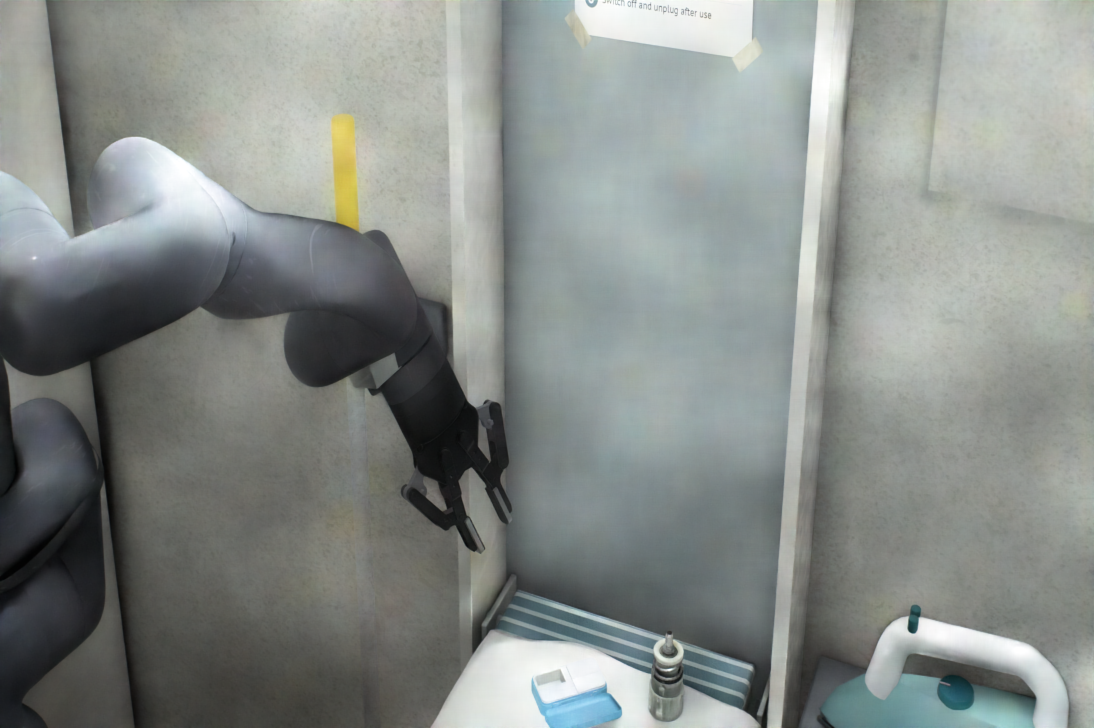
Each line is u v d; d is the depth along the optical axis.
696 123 1.515
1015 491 1.531
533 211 1.623
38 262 1.026
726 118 1.501
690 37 1.485
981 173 1.431
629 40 1.511
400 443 1.816
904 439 1.558
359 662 1.969
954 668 1.629
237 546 1.981
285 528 1.937
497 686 1.618
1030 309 1.459
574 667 1.623
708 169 1.528
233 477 1.941
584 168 1.581
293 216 1.281
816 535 1.638
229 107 1.741
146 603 2.087
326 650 1.984
